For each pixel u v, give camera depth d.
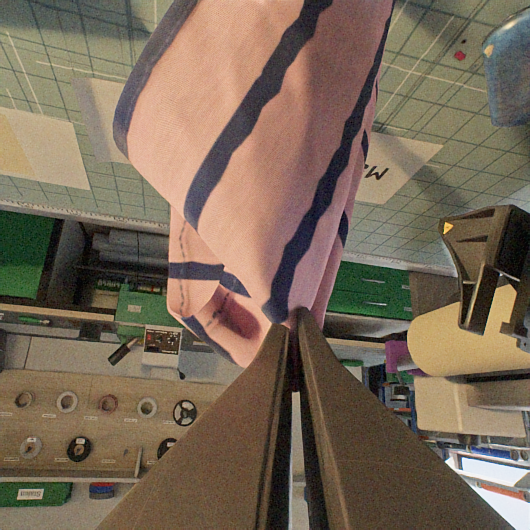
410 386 4.636
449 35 0.396
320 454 0.052
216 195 0.090
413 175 0.623
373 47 0.121
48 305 1.963
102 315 1.981
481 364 0.628
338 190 0.106
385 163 0.597
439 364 0.709
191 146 0.091
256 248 0.090
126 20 0.399
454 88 0.457
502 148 0.552
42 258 2.031
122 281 2.632
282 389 0.065
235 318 0.106
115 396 2.620
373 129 0.529
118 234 2.553
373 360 2.778
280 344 0.079
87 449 2.442
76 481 2.204
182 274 0.117
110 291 2.689
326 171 0.103
